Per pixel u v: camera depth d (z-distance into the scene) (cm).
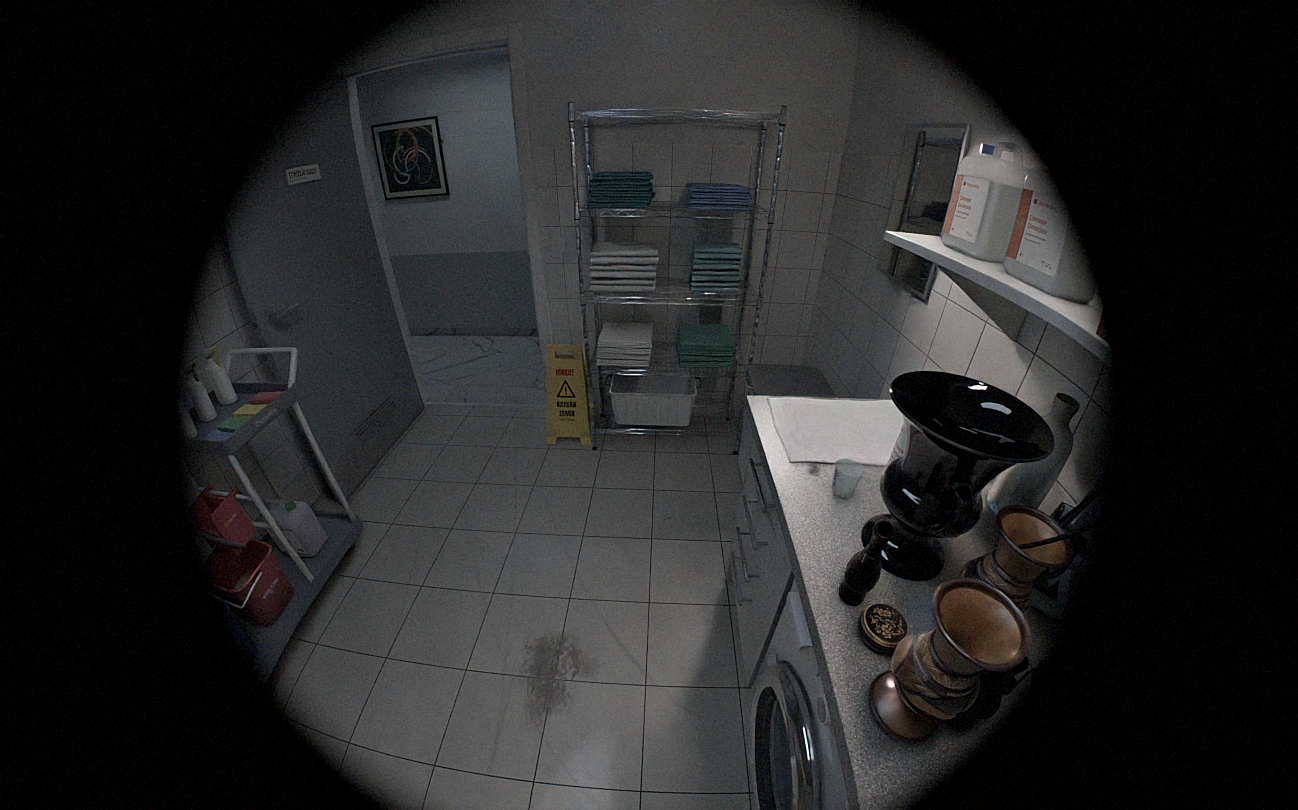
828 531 80.3
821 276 224.5
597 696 134.3
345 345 204.6
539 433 263.2
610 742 122.0
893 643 57.1
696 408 277.3
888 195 151.1
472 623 155.5
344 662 137.6
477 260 360.3
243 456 161.8
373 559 178.6
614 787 111.0
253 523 132.6
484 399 298.3
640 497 215.5
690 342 215.6
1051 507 78.8
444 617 157.0
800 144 190.6
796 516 83.8
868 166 165.8
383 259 236.2
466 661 142.6
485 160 314.8
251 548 138.7
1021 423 59.1
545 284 235.9
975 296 86.4
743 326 244.2
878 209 159.6
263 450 173.6
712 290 202.7
